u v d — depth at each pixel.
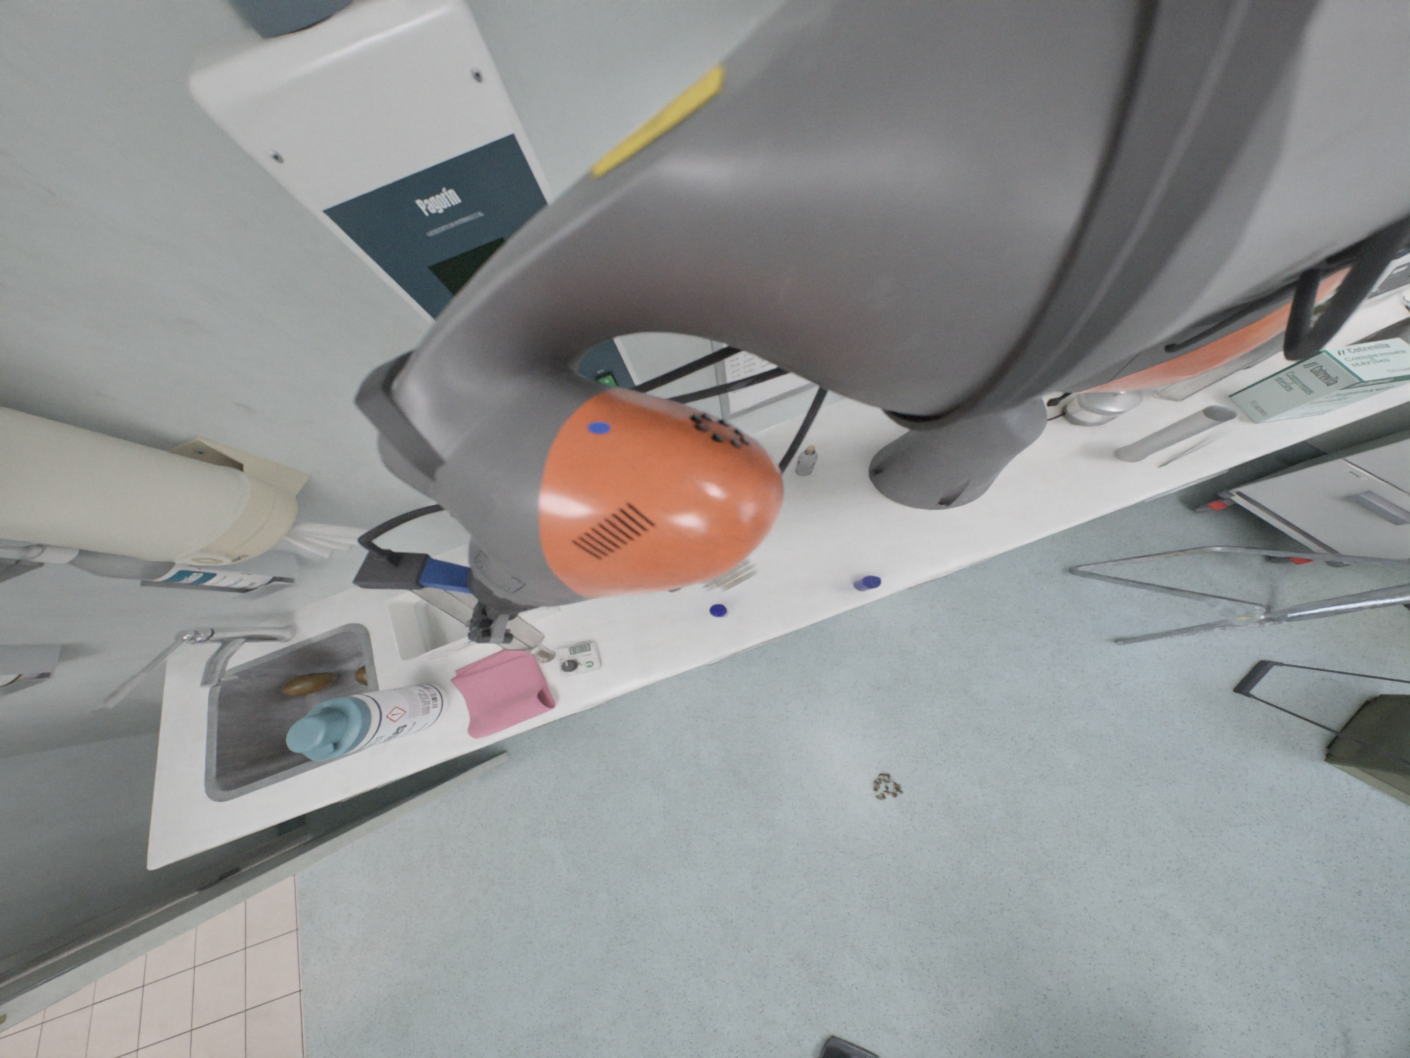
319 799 0.641
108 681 0.817
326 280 0.303
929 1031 0.987
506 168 0.230
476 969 1.197
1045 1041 0.948
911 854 1.131
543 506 0.111
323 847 0.821
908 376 0.091
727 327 0.100
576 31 0.232
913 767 1.214
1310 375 0.560
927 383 0.092
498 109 0.207
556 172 0.290
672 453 0.110
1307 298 0.173
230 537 0.375
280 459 0.445
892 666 1.339
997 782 1.164
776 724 1.328
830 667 1.371
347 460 0.481
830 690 1.342
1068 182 0.052
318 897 1.355
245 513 0.379
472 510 0.120
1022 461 0.669
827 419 0.774
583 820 1.311
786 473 0.740
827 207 0.062
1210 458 0.617
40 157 0.208
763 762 1.289
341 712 0.528
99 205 0.230
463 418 0.106
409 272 0.262
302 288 0.302
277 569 0.583
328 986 1.245
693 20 0.244
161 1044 1.259
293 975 1.274
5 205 0.219
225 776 0.699
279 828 1.393
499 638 0.275
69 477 0.285
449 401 0.103
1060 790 1.132
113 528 0.314
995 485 0.660
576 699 0.635
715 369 0.557
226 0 0.186
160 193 0.234
